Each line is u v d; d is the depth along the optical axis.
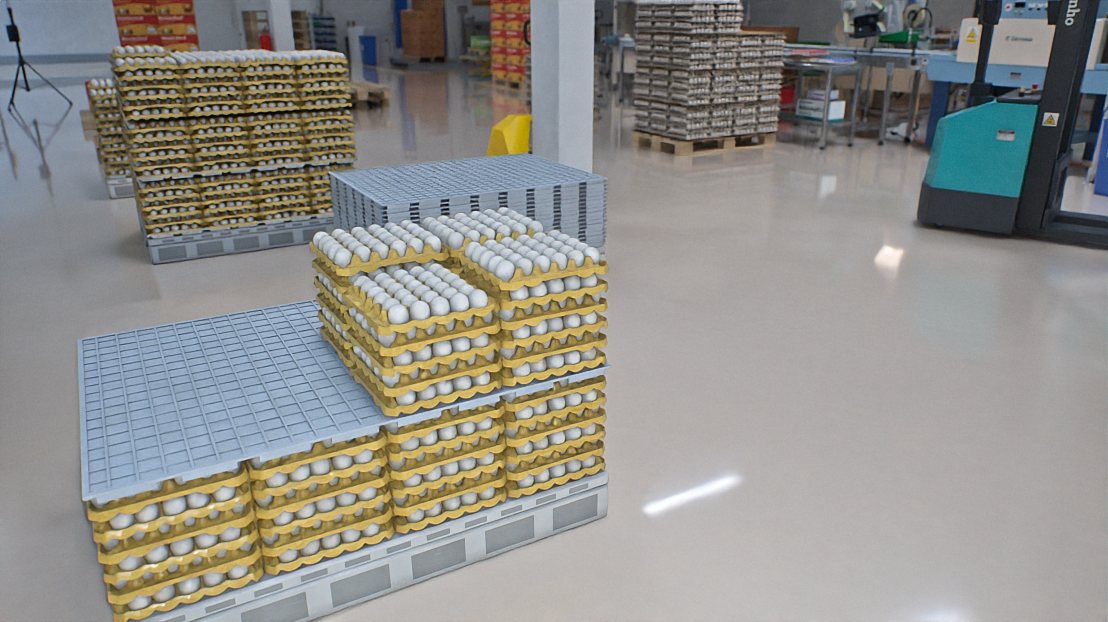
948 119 4.886
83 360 2.121
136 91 4.190
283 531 1.751
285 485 1.721
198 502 1.642
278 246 4.748
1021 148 4.670
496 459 2.014
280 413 1.833
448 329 1.838
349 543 1.848
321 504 1.793
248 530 1.739
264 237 4.692
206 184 4.453
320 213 4.817
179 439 1.725
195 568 1.694
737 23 7.467
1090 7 4.779
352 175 4.220
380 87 11.220
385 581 1.923
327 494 1.778
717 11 7.318
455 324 1.841
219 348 2.194
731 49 7.520
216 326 2.346
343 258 1.975
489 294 1.932
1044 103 4.598
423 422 1.871
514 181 4.059
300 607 1.827
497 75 14.226
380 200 3.685
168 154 4.329
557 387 2.031
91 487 1.559
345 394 1.931
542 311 1.941
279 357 2.136
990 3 4.829
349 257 1.984
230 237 4.598
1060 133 4.594
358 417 1.814
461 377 1.879
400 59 20.810
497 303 1.866
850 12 8.653
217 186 4.498
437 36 19.414
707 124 7.680
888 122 8.166
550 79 4.853
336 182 4.216
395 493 1.884
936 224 5.128
